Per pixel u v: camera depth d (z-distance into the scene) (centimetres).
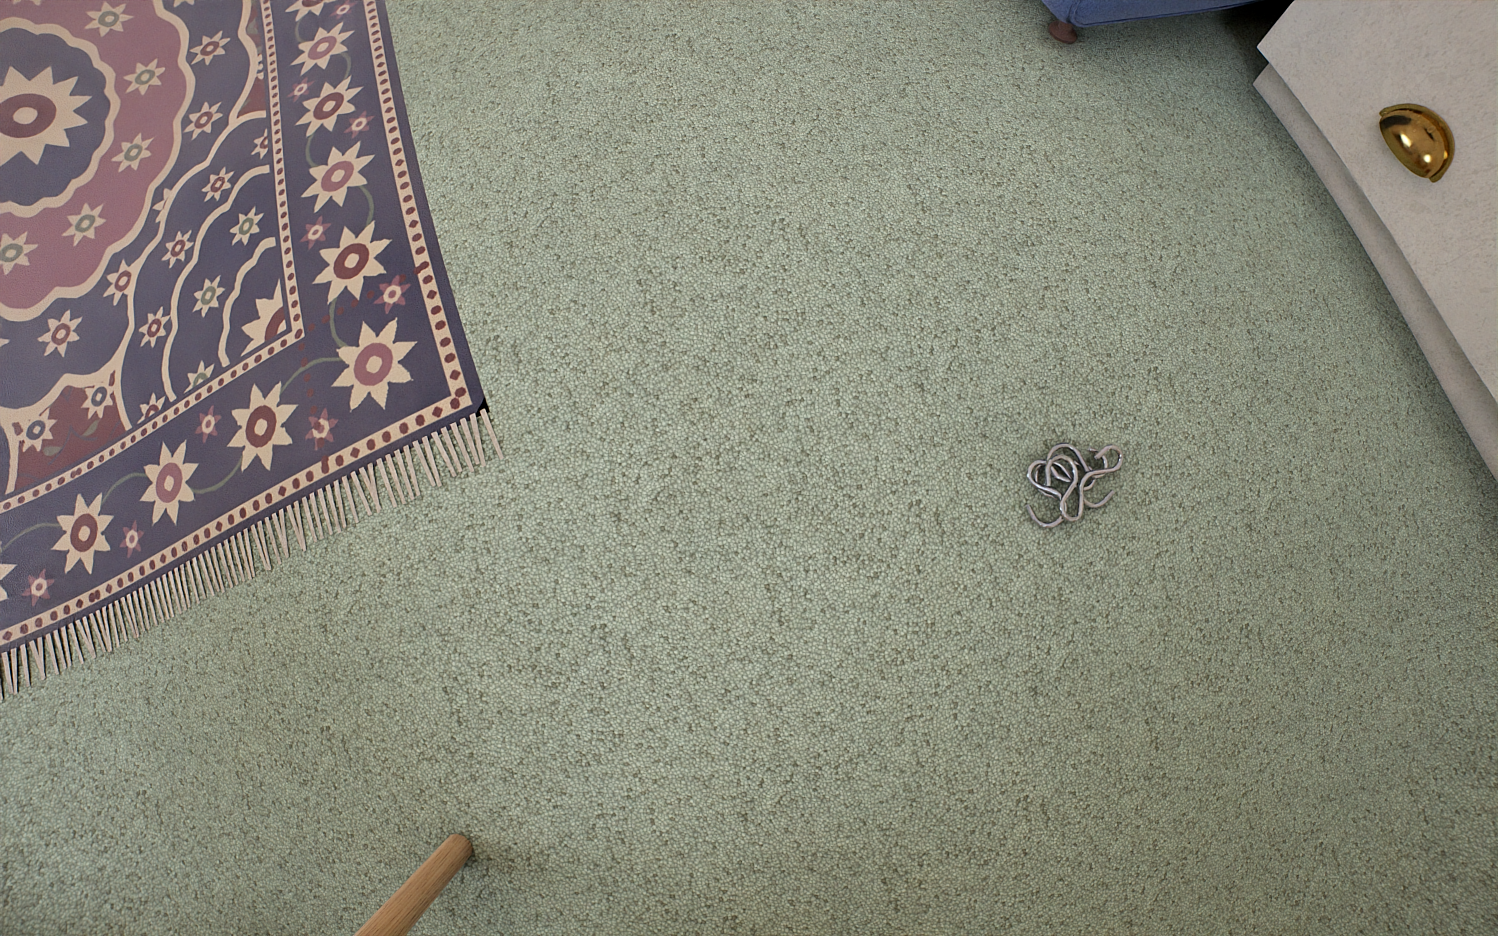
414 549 68.2
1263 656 65.2
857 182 76.1
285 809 62.3
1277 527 68.1
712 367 71.8
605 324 72.8
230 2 85.6
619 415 70.8
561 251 74.6
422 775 63.6
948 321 72.7
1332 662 64.7
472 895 61.0
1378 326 73.3
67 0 85.9
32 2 85.7
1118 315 73.0
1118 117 78.8
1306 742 63.0
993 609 66.8
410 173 76.9
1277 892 59.5
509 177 76.7
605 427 70.6
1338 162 73.5
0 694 64.2
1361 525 67.9
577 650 66.2
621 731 64.7
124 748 63.1
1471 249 59.0
